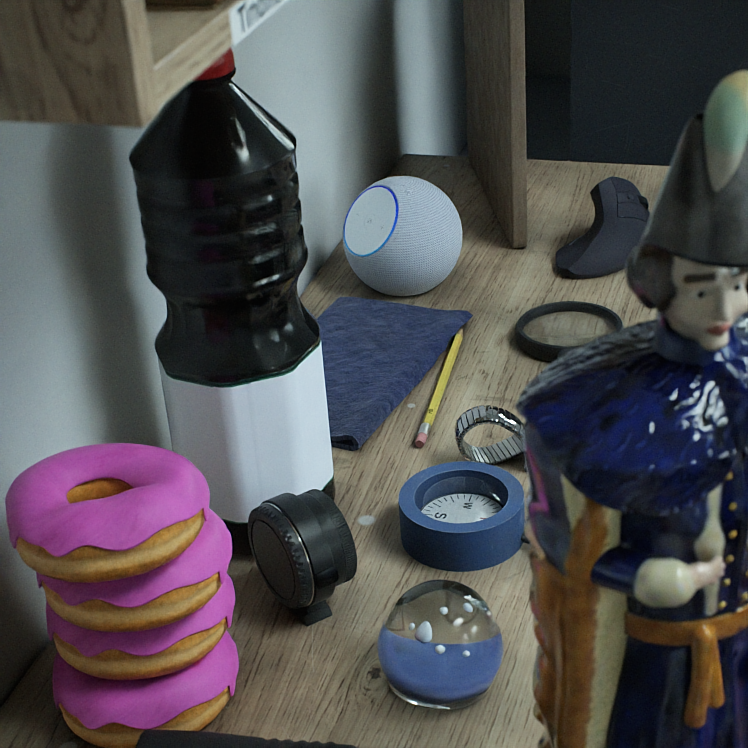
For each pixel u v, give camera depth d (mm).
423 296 1245
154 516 718
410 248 1202
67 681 799
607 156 1573
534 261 1290
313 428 917
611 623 535
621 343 515
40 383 853
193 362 870
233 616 893
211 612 787
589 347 522
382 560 932
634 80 1522
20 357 828
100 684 791
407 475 1013
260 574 928
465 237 1342
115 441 954
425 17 1573
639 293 494
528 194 1417
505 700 816
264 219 828
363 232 1223
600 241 1250
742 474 503
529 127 1824
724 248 462
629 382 496
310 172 1267
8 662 848
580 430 490
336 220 1348
